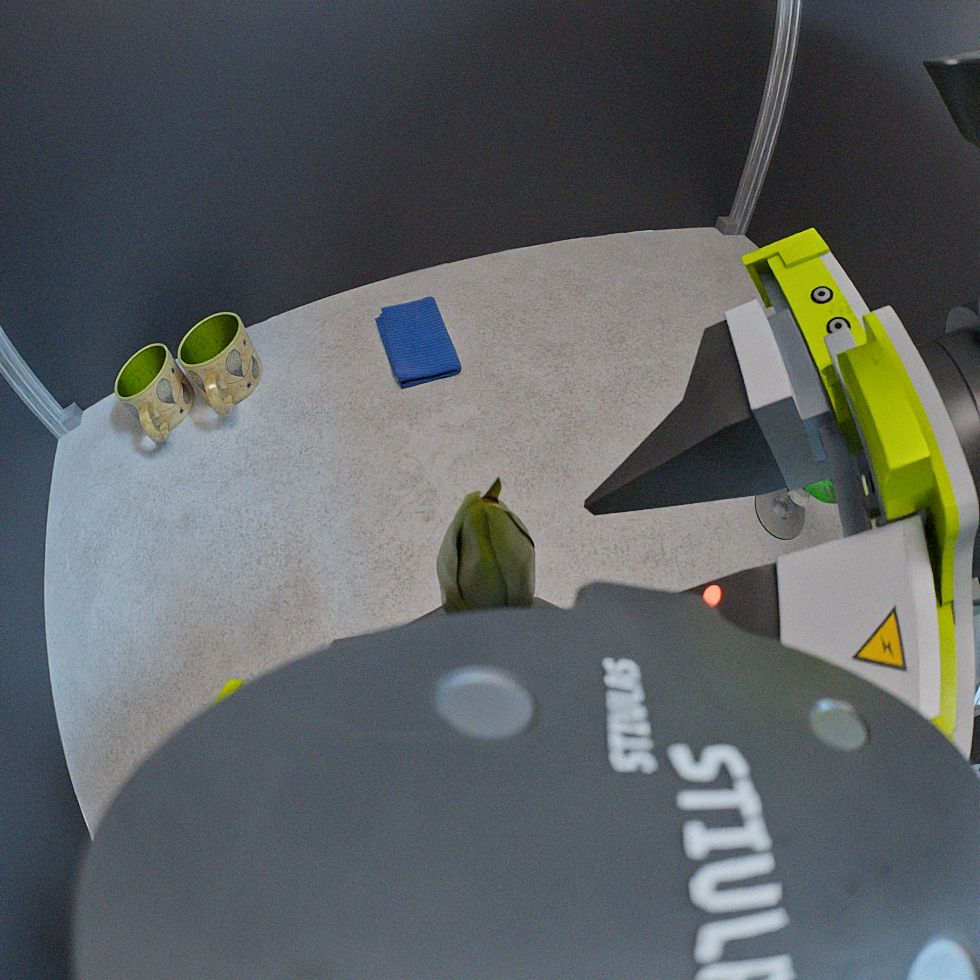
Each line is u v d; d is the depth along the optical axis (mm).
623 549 416
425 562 412
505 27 313
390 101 369
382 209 495
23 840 117
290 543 419
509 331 540
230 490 445
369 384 504
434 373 495
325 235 495
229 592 395
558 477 450
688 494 130
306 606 392
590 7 294
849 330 84
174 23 152
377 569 409
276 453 465
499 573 120
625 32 332
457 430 475
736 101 441
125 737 315
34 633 330
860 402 66
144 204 336
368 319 554
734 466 115
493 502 113
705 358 118
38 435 432
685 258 628
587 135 479
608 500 140
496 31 316
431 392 498
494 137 453
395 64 328
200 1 143
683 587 398
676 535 421
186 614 383
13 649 276
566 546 418
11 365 340
